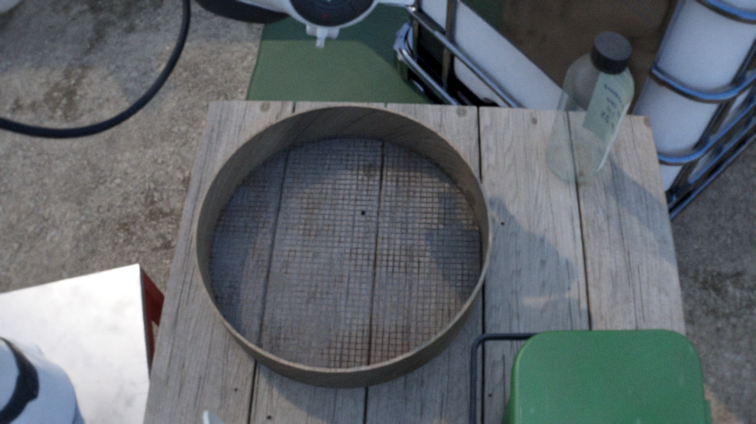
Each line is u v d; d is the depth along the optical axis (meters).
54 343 0.835
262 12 0.511
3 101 2.102
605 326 0.774
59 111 2.057
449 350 0.767
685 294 1.647
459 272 0.821
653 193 0.873
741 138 1.523
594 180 0.887
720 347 1.559
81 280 0.888
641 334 0.561
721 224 1.757
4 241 1.790
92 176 1.907
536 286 0.807
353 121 0.900
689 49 1.029
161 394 0.742
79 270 1.736
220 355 0.769
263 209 0.877
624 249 0.829
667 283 0.800
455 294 0.791
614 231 0.844
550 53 1.324
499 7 1.389
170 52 2.174
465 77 1.777
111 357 0.826
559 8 1.215
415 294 0.807
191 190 0.896
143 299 0.881
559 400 0.534
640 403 0.527
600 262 0.821
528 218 0.859
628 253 0.826
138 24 2.264
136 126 2.004
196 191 0.895
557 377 0.545
